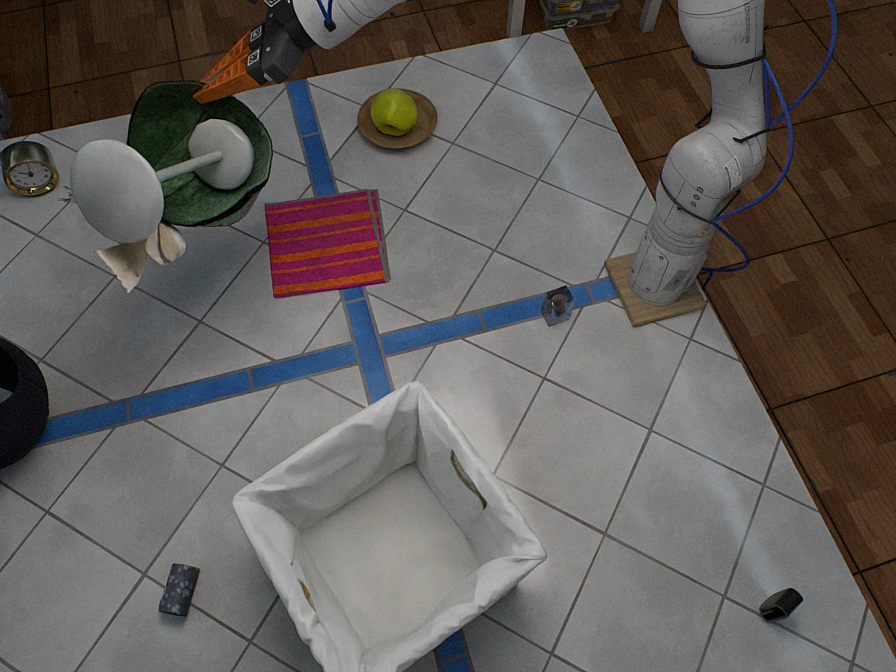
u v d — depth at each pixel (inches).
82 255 47.27
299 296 45.99
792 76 99.87
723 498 40.22
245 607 37.32
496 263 47.30
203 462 40.88
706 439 41.82
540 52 56.47
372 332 44.84
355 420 33.38
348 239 47.69
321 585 35.88
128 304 45.60
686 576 38.26
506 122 53.03
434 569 37.84
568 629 36.99
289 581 30.34
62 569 38.08
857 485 72.99
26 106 95.85
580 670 36.10
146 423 41.92
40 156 47.45
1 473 40.44
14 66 99.31
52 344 44.23
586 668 36.14
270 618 37.08
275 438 41.59
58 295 45.85
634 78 99.28
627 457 41.28
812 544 39.09
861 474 73.53
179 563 38.30
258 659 36.18
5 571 37.99
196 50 100.99
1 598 37.36
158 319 45.12
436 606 36.59
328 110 53.40
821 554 38.84
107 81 98.08
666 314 44.99
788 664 36.29
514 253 47.68
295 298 45.92
